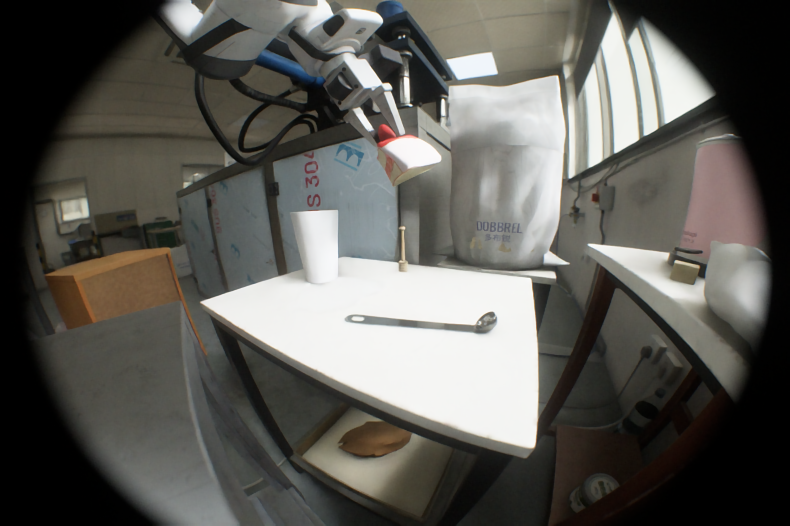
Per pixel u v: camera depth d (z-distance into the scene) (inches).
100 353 4.91
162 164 140.81
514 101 13.99
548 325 53.74
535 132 13.62
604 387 30.58
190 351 7.64
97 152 92.56
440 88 34.90
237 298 13.76
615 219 42.39
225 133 161.81
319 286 16.00
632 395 23.68
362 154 21.04
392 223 21.79
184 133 139.36
